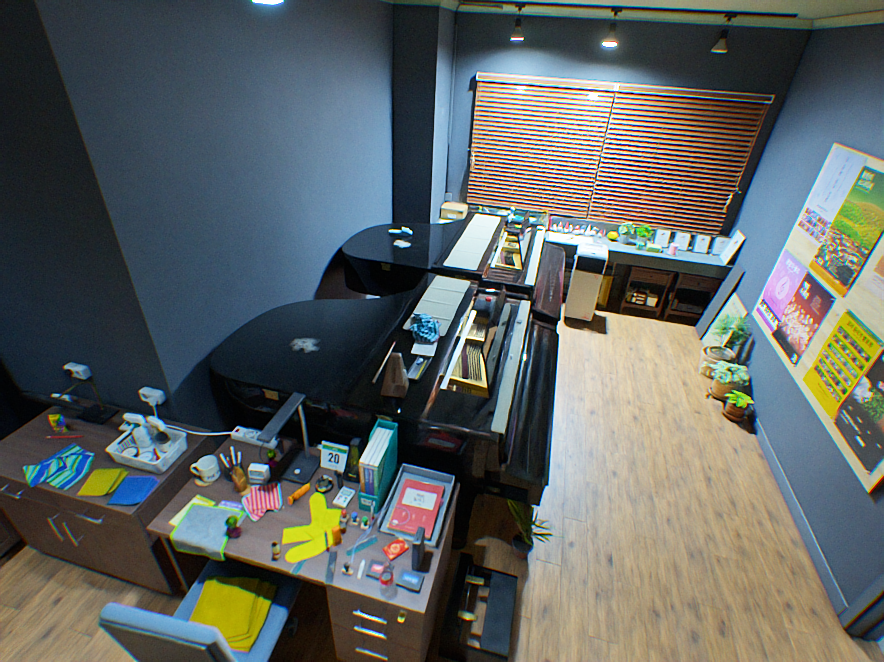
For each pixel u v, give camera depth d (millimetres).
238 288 2652
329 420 2256
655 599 2471
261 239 2782
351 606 1813
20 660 2081
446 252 3740
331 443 2148
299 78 2867
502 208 5363
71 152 1686
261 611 1859
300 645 2193
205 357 2482
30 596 2312
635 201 4868
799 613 2450
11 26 1490
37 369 2472
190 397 2424
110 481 2033
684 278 4790
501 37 4469
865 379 2528
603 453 3350
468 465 2169
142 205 1931
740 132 4333
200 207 2252
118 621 1428
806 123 3707
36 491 2058
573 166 4863
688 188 4682
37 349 2377
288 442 2307
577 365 4269
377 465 1859
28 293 2163
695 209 4780
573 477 3147
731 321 3936
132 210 1889
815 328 3050
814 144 3532
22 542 2547
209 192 2293
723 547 2757
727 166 4506
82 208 1810
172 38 1927
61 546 2319
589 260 4593
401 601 1685
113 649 2137
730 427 3663
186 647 1397
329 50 3151
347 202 3859
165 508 1955
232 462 2127
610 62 4351
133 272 1946
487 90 4690
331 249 3725
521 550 2574
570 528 2810
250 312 2806
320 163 3307
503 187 5145
